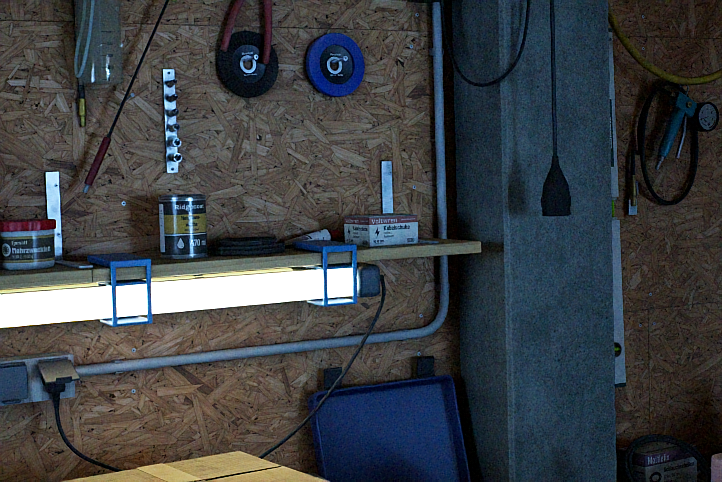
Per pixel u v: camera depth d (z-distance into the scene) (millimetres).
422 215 2684
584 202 2667
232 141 2462
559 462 2663
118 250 2358
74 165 2310
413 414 2661
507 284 2584
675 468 2847
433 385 2699
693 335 3082
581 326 2677
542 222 2615
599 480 2718
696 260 3076
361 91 2599
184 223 2281
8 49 2243
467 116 2662
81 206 2320
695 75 3050
